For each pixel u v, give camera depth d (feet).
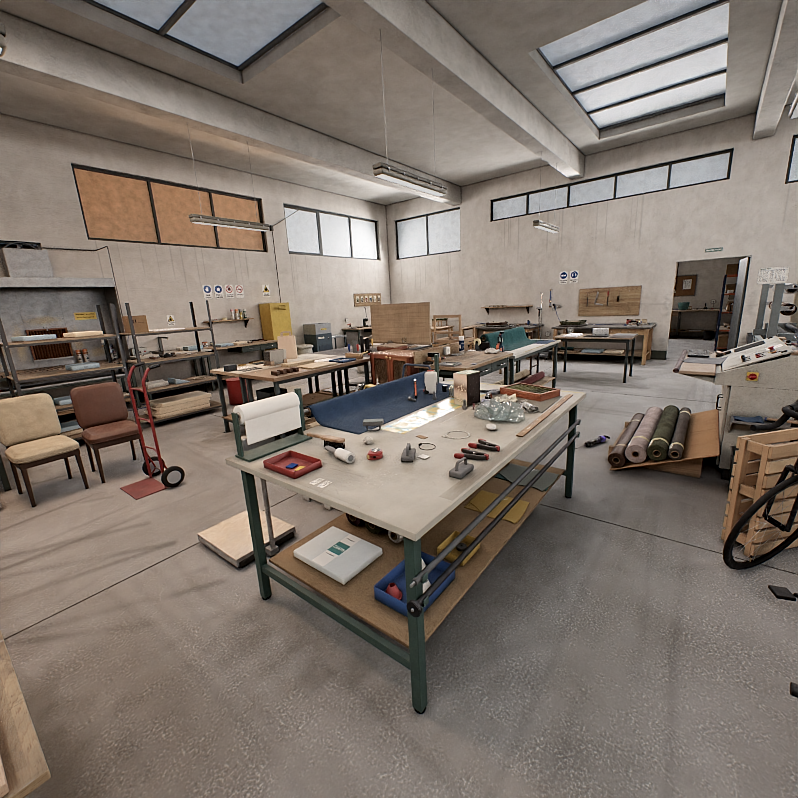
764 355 10.049
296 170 29.233
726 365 10.749
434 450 6.431
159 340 25.382
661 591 6.891
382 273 41.964
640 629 6.145
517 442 6.589
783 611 6.339
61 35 13.953
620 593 6.895
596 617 6.415
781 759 4.379
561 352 30.684
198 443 15.936
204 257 27.317
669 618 6.320
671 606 6.556
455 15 14.090
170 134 22.267
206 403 20.267
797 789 4.113
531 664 5.660
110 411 13.668
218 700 5.377
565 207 31.084
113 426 13.075
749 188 24.341
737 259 37.836
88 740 4.956
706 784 4.194
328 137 23.545
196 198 26.821
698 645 5.819
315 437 6.965
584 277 31.100
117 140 22.672
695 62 18.983
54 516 10.642
